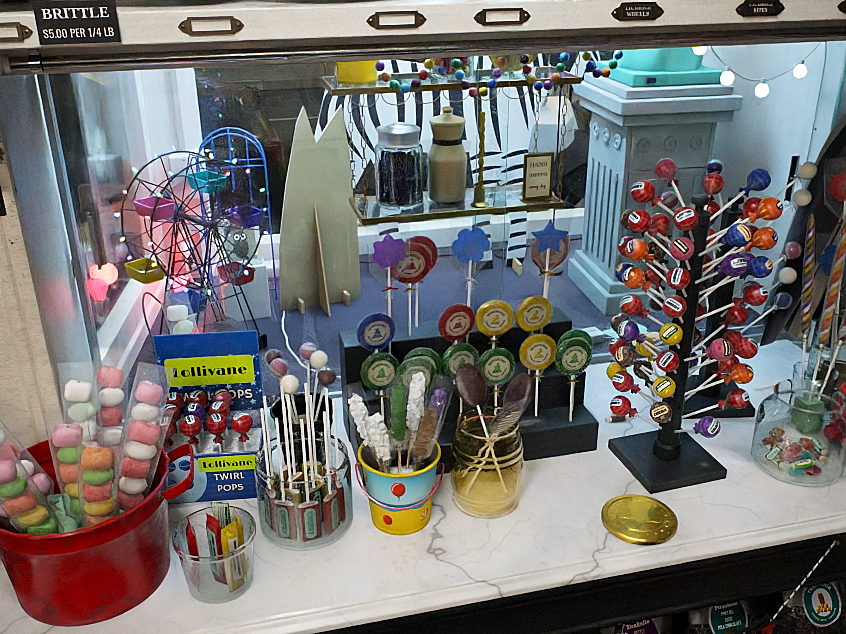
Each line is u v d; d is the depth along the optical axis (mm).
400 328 1403
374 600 1086
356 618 1076
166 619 1055
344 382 1390
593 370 1642
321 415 1385
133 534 1028
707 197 1166
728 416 1477
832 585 1429
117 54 943
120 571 1034
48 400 1139
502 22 887
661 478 1288
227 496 1272
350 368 1359
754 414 1477
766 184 1179
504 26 892
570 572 1144
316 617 1068
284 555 1161
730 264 1107
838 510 1243
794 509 1246
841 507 1249
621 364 1238
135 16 802
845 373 1463
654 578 1224
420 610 1096
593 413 1497
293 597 1088
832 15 980
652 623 1361
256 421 1361
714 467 1313
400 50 1014
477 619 1176
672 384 1192
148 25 808
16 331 1091
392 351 1365
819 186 1396
